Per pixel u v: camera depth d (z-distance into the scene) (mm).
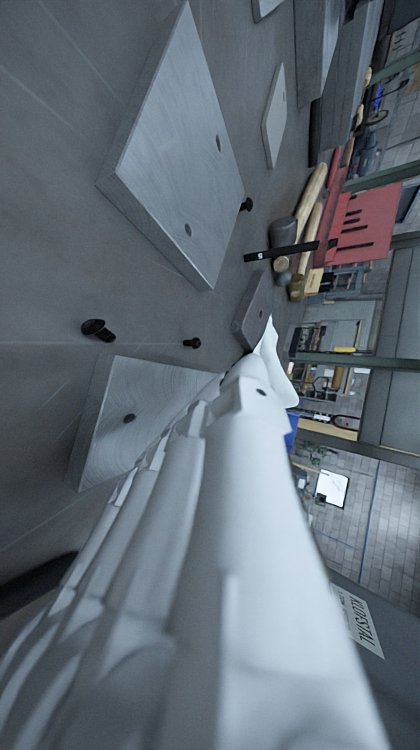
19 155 53
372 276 6447
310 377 3610
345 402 6558
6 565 71
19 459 67
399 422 641
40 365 67
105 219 74
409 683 130
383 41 795
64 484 83
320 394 6950
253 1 118
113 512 55
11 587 70
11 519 69
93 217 71
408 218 4496
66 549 90
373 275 6396
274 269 269
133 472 65
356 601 182
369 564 5163
